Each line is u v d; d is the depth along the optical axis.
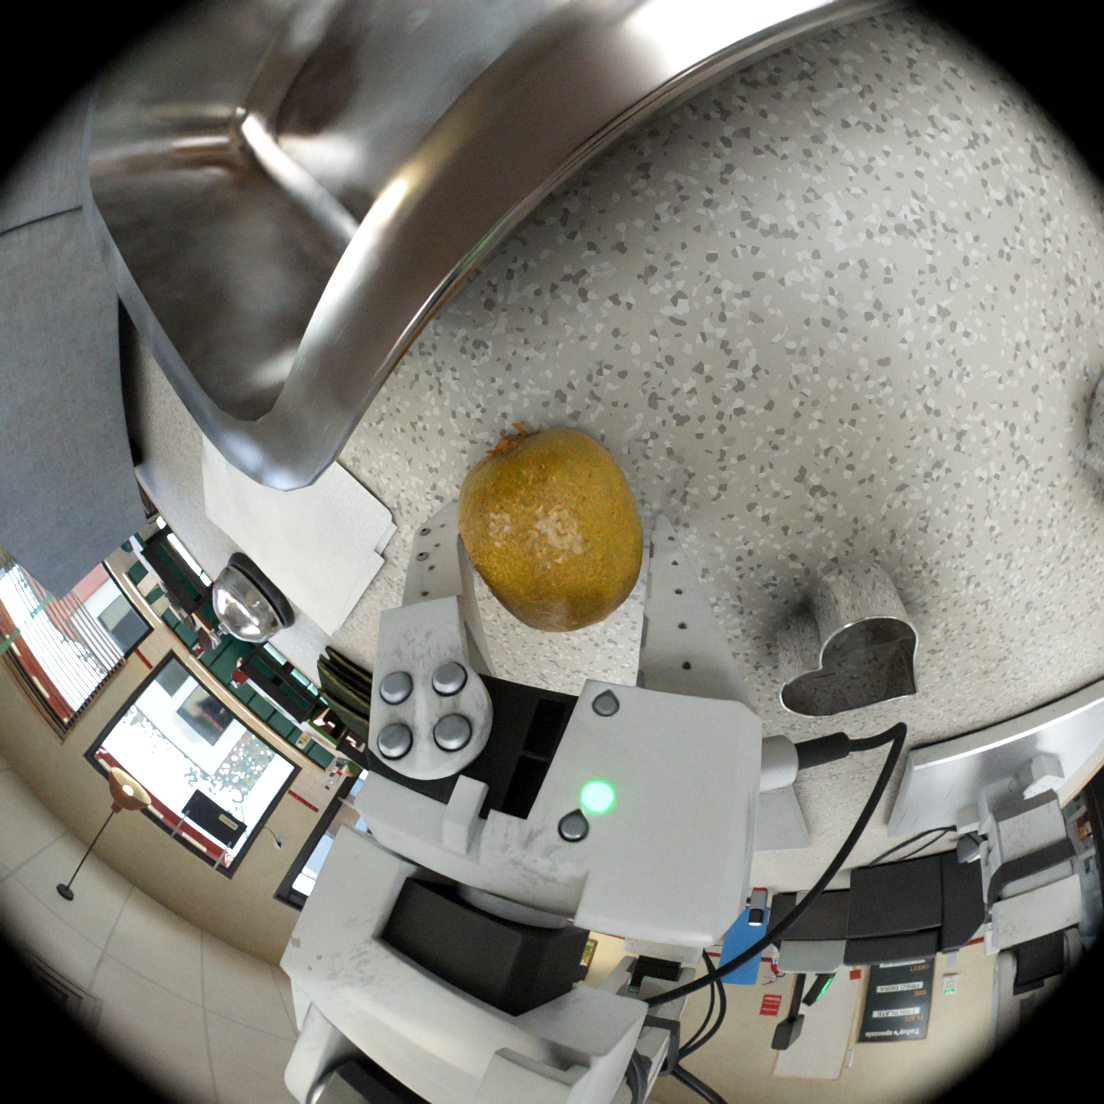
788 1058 0.619
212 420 0.059
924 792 0.137
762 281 0.065
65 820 0.768
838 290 0.058
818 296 0.061
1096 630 0.052
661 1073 0.067
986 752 0.101
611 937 2.526
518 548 0.083
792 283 0.062
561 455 0.081
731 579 0.118
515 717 0.062
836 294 0.059
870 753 0.150
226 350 0.058
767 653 0.132
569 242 0.073
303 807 2.251
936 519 0.077
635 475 0.108
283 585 0.233
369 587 0.200
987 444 0.058
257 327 0.064
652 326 0.081
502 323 0.092
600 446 0.090
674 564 0.093
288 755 2.359
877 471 0.079
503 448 0.090
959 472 0.066
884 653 0.106
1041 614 0.068
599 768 0.051
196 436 0.180
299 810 2.215
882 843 0.234
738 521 0.105
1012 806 0.084
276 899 1.696
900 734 0.056
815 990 0.335
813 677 0.121
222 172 0.055
